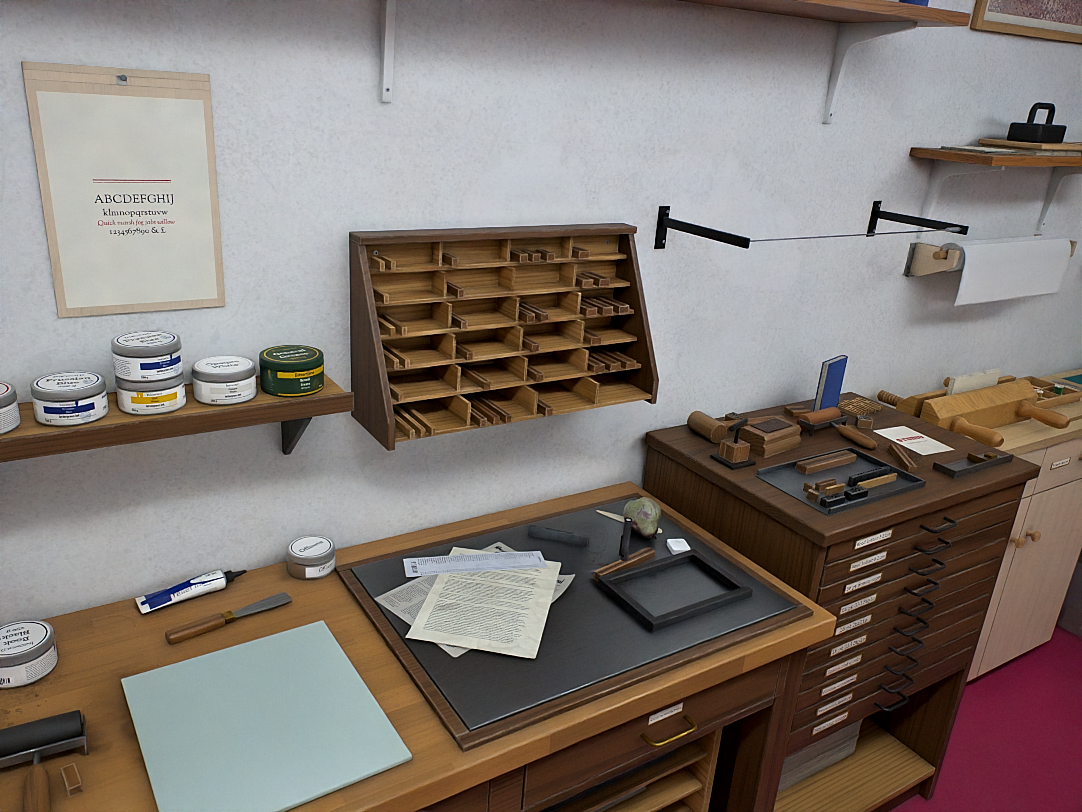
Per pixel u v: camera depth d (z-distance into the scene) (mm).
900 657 1905
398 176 1457
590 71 1588
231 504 1498
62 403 1182
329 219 1418
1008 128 2343
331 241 1433
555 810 1478
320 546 1538
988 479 1840
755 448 1878
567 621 1429
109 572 1423
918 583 1833
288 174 1359
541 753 1209
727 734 1882
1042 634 2814
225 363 1331
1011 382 2422
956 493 1766
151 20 1192
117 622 1371
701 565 1618
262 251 1378
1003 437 2306
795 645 1478
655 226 1797
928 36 2048
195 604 1429
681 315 1926
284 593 1458
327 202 1407
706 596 1529
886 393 2393
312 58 1320
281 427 1495
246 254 1366
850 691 1834
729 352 2053
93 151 1202
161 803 1038
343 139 1386
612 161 1683
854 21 1827
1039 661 2887
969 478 1838
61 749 1094
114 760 1109
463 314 1605
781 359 2166
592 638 1391
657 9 1620
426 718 1214
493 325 1562
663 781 1662
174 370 1255
